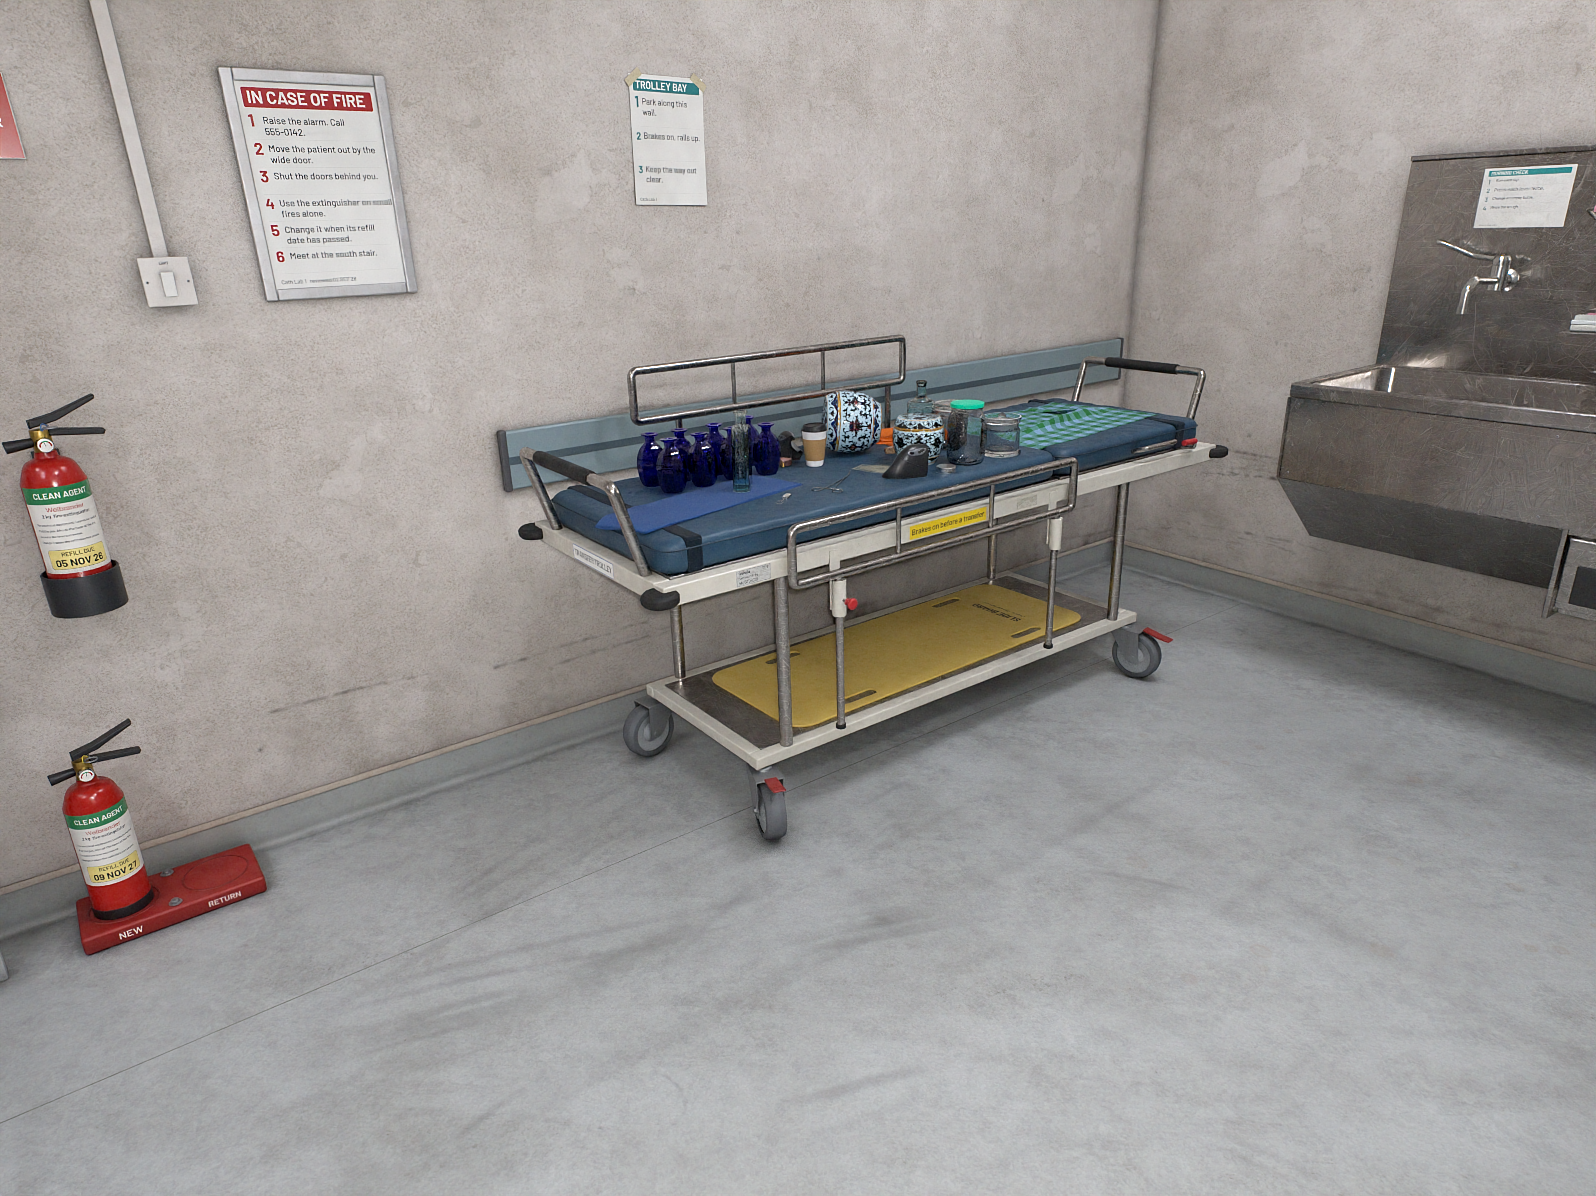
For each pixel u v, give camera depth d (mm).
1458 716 2945
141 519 2167
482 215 2409
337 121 2181
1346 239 3244
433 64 2266
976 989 1977
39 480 1943
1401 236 3046
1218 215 3554
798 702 2682
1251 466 3666
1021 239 3468
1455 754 2750
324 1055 1874
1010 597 3351
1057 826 2481
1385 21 3029
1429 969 2002
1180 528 3955
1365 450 2805
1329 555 3515
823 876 2321
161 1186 1636
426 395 2442
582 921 2199
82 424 2065
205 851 2421
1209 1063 1798
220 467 2227
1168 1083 1759
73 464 1986
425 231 2345
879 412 2747
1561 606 2527
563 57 2425
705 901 2249
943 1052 1834
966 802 2590
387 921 2221
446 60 2279
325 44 2138
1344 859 2332
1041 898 2227
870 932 2138
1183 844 2399
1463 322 2969
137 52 1965
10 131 1886
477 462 2558
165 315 2097
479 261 2433
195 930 2216
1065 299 3677
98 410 2074
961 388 3456
